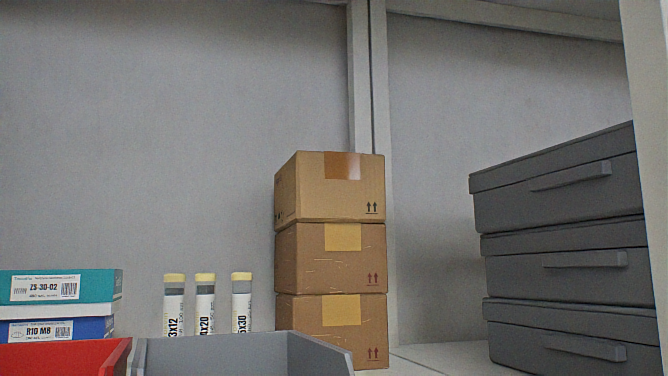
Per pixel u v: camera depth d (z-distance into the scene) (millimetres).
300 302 606
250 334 371
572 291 514
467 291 892
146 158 778
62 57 768
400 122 910
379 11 878
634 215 448
